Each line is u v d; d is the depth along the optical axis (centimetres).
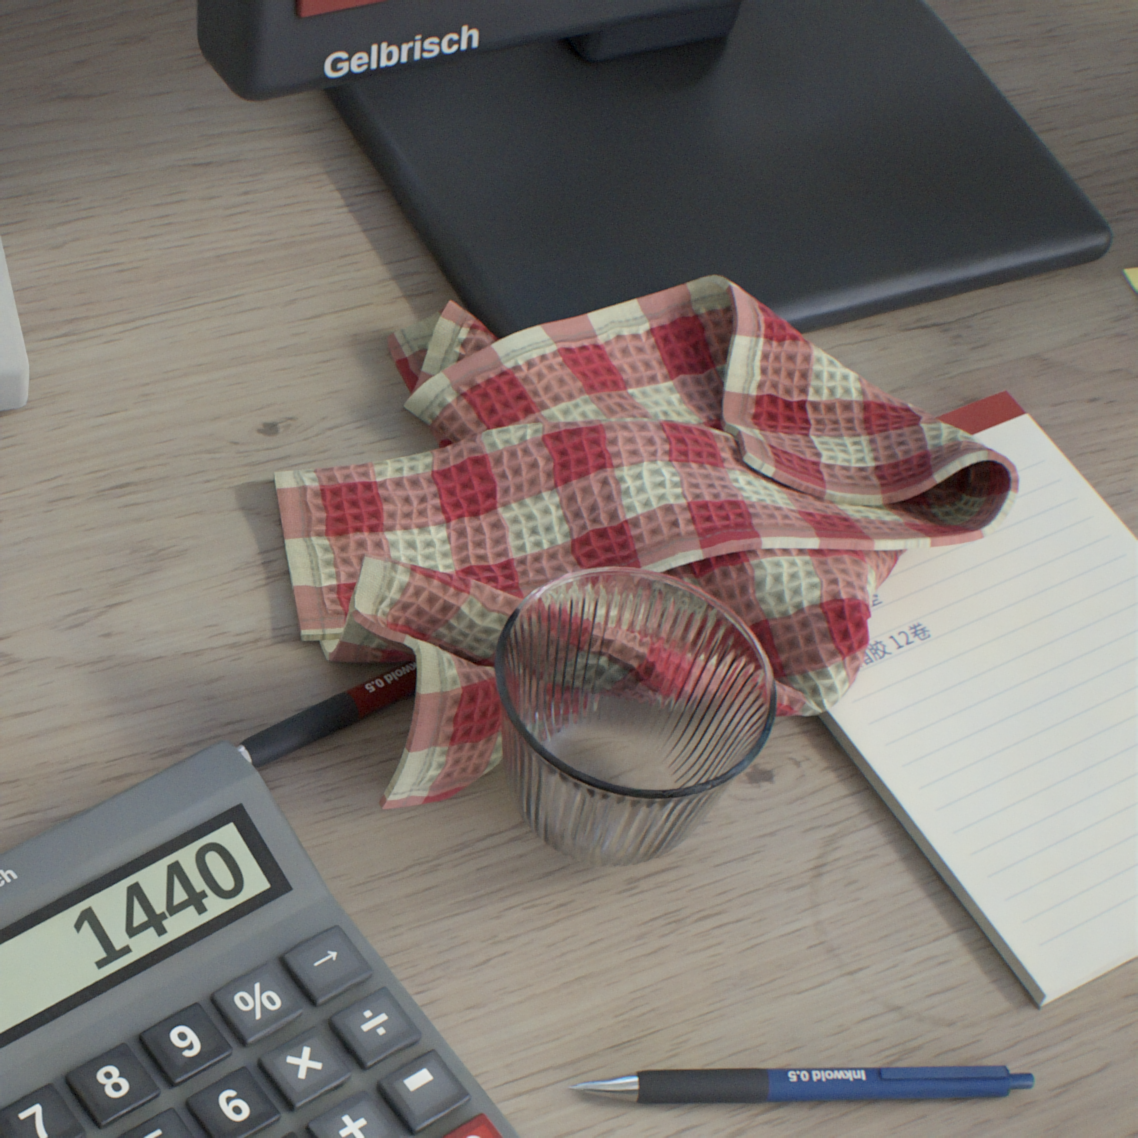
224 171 107.2
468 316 100.3
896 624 95.1
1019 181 106.9
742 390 99.7
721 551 92.3
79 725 92.0
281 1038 83.9
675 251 103.4
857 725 92.5
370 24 95.4
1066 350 104.2
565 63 109.2
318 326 102.7
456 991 87.0
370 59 96.4
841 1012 87.1
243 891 85.9
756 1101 84.7
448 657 87.8
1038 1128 85.0
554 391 98.3
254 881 86.1
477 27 97.1
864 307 103.3
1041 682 94.0
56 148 107.5
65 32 111.5
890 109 108.9
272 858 86.5
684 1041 86.3
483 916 88.6
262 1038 83.8
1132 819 90.9
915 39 111.5
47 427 99.3
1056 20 115.8
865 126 108.2
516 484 95.6
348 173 107.5
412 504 96.6
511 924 88.4
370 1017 83.9
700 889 89.5
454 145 106.1
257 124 108.8
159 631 94.4
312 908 86.3
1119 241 108.0
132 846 85.7
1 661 93.4
